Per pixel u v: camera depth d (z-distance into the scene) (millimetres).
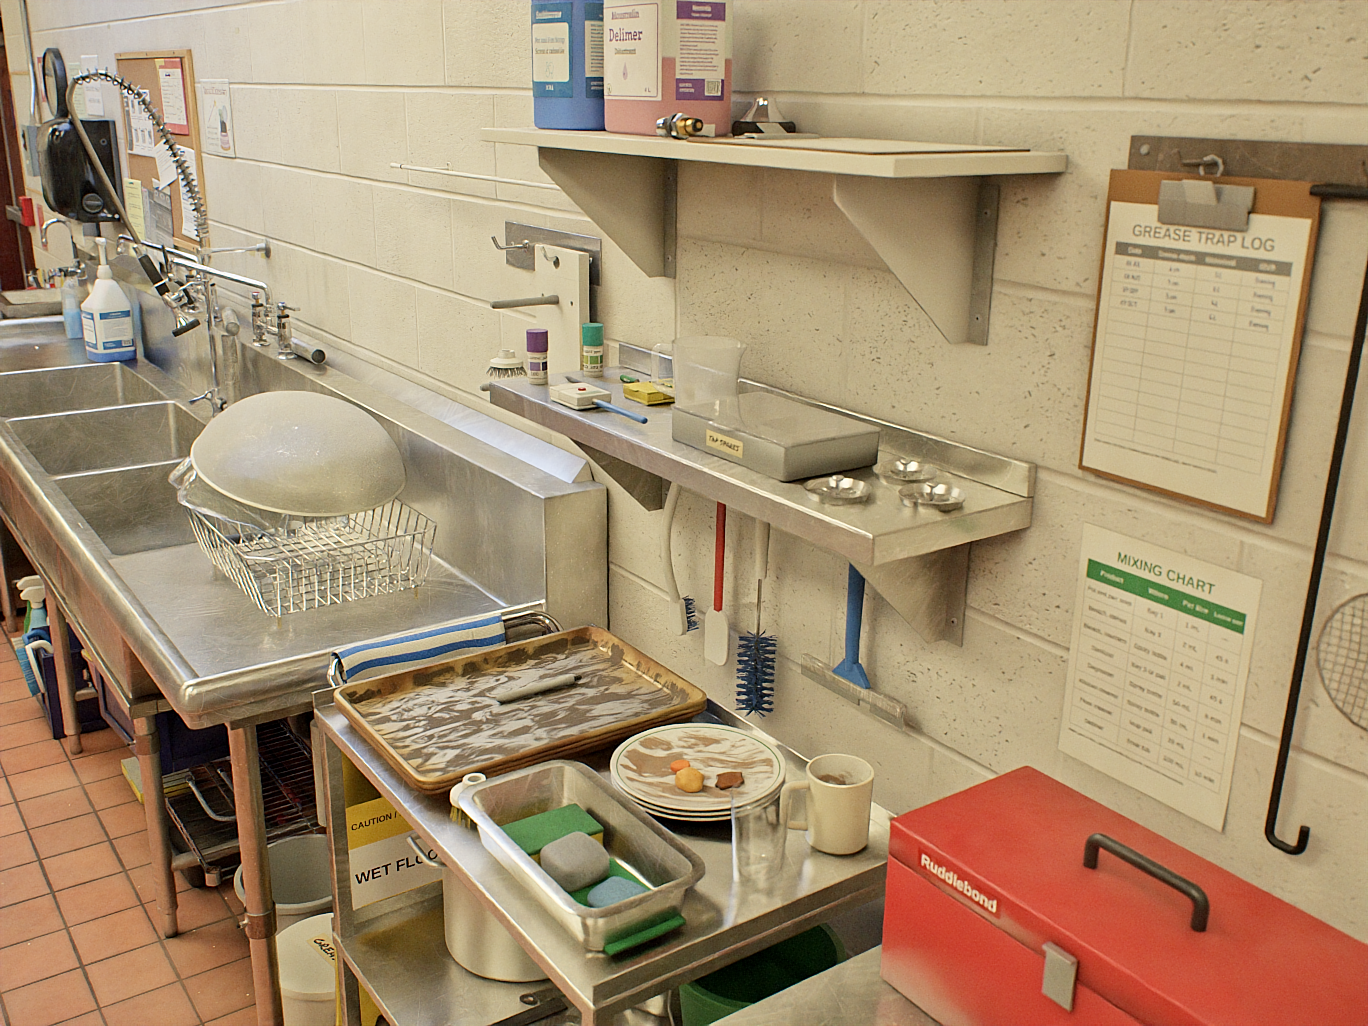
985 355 1533
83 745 3728
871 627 1781
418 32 2626
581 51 1815
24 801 3435
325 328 3348
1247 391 1250
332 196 3158
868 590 1773
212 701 1984
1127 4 1304
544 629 2299
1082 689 1494
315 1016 2373
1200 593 1345
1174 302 1299
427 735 1830
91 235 5316
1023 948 1215
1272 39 1188
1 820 3346
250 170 3635
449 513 2566
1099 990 1146
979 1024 1282
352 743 1842
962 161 1305
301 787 3523
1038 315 1459
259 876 2136
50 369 4333
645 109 1687
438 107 2607
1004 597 1571
